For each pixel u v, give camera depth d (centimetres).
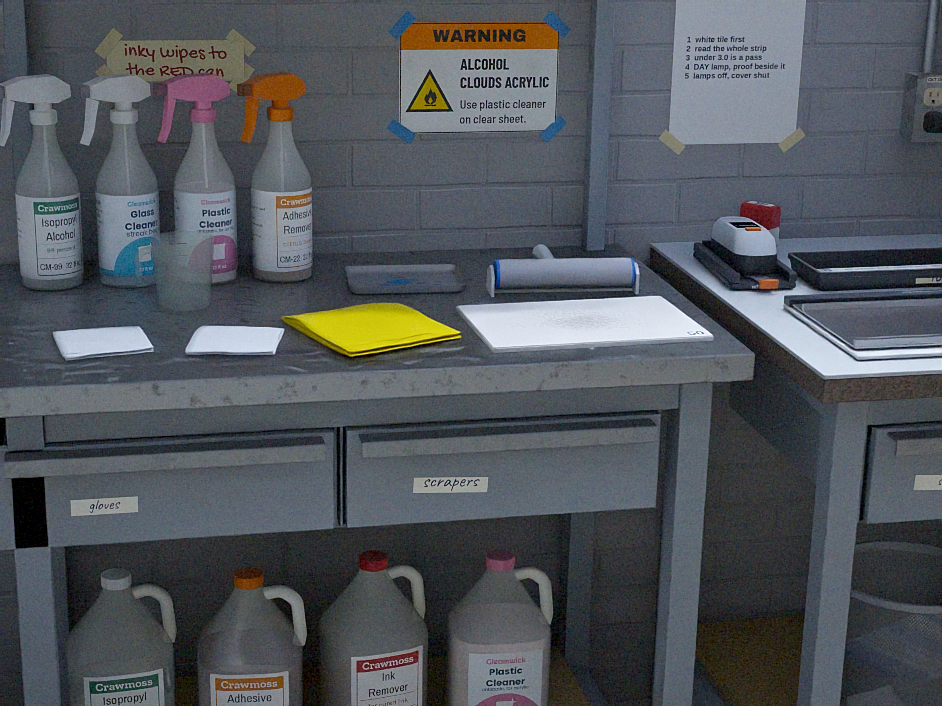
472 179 264.8
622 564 290.9
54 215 235.5
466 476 218.3
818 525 222.8
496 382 210.9
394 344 214.7
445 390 209.8
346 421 213.1
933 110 272.7
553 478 221.0
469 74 259.4
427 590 284.5
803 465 240.0
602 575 290.8
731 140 271.9
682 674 234.2
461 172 264.1
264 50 252.0
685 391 221.3
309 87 255.1
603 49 258.4
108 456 204.2
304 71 254.2
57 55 245.9
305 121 256.5
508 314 229.5
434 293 241.9
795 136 274.0
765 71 269.6
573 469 221.2
